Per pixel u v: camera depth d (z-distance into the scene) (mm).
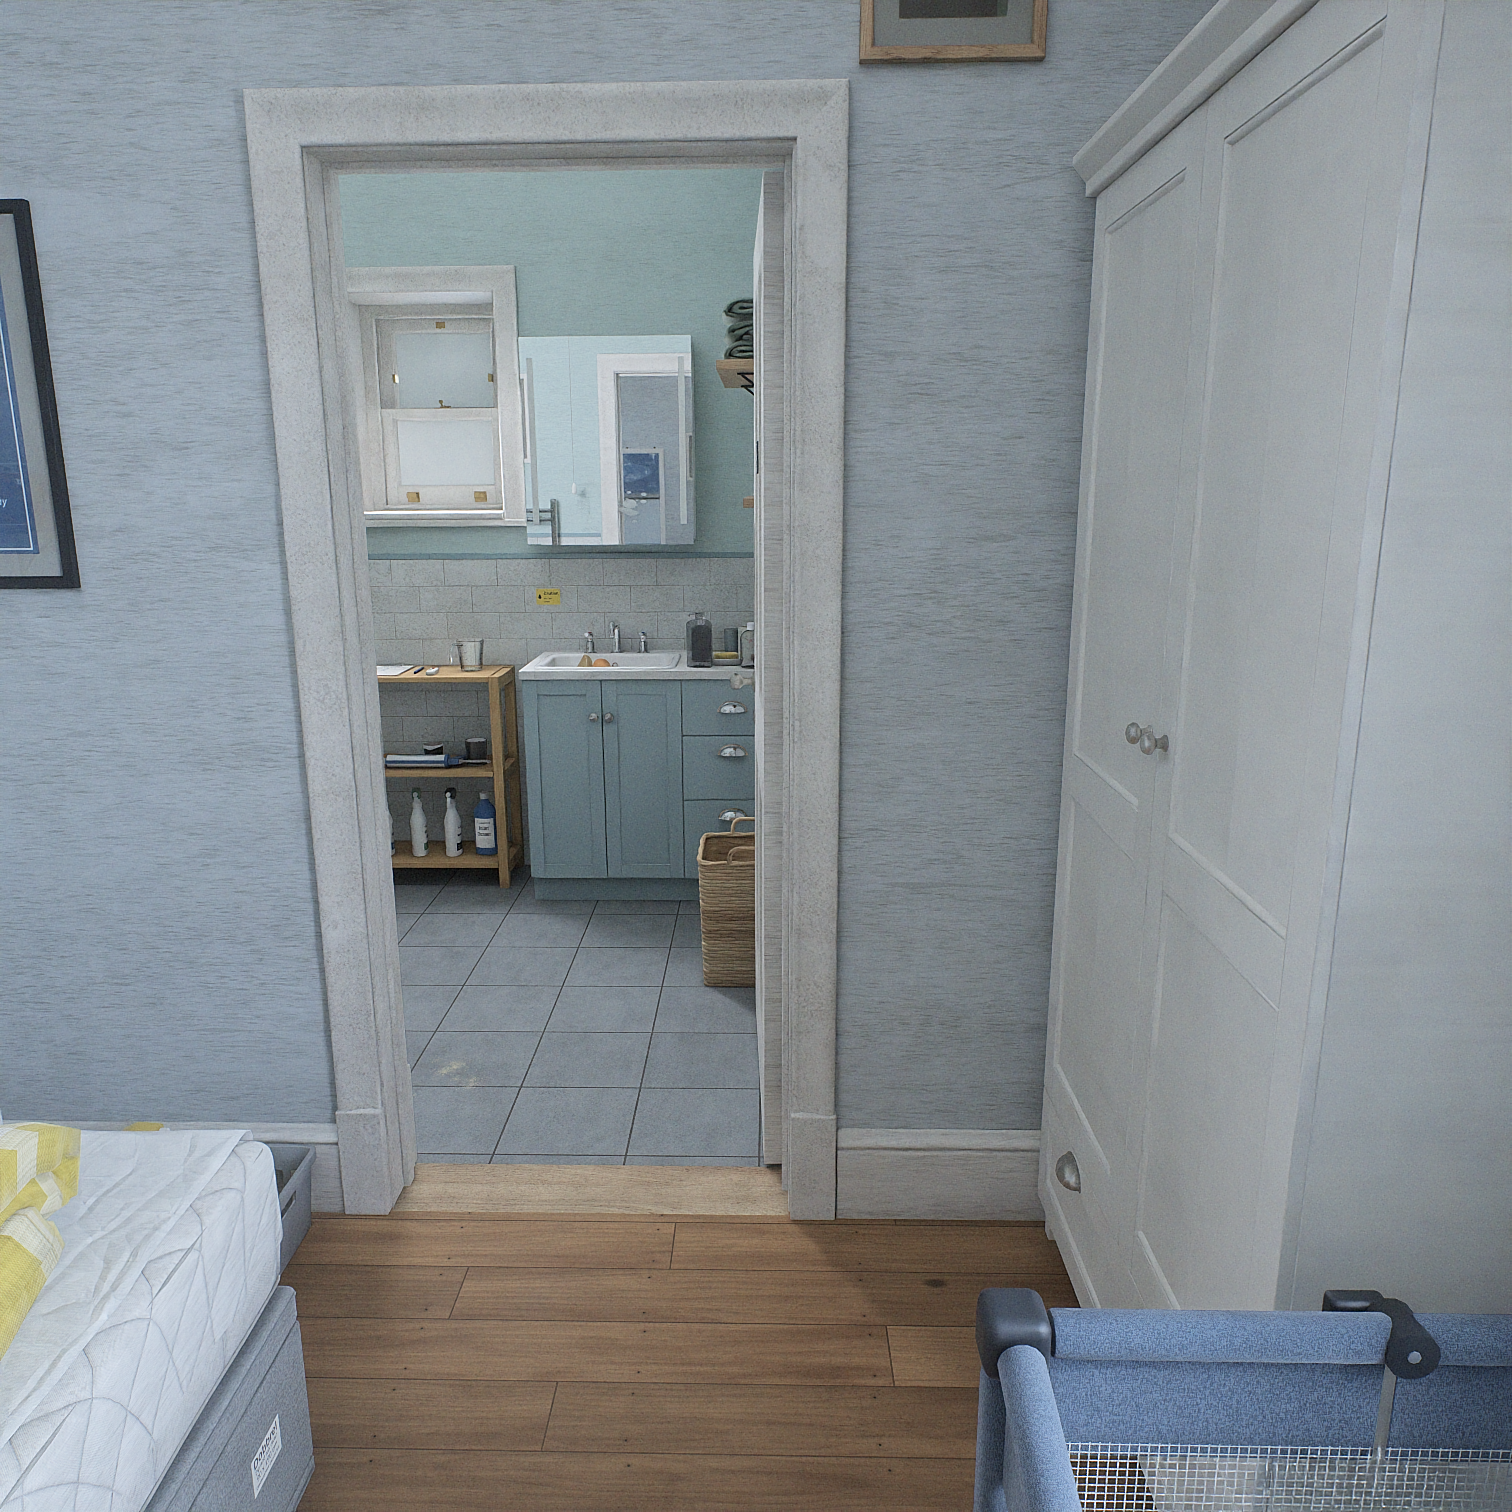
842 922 2257
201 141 1968
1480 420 1024
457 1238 2327
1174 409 1538
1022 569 2093
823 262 1970
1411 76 970
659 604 4365
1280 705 1236
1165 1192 1595
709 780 4051
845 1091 2339
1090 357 1941
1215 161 1397
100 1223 1412
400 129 1945
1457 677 1076
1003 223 1962
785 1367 1982
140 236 2006
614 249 4092
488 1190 2476
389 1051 2399
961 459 2052
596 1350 2024
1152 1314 1028
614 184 4043
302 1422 1684
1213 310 1410
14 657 2182
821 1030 2288
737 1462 1790
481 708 4476
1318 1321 1019
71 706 2201
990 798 2191
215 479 2097
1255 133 1300
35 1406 1138
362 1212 2401
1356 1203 1203
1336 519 1099
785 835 2289
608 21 1909
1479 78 963
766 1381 1951
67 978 2331
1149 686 1639
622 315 4141
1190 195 1480
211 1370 1427
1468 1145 1184
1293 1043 1189
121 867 2273
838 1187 2367
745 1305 2132
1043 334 2000
